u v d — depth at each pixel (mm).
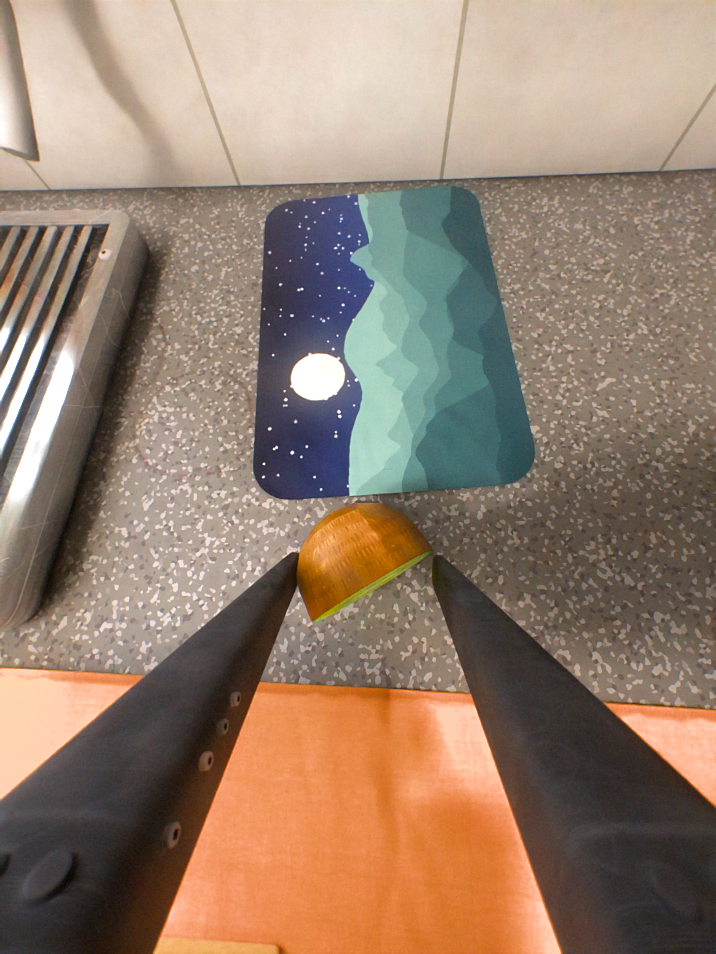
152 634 161
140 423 197
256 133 225
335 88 204
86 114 220
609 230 224
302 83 202
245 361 207
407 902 126
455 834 132
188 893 130
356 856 131
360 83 201
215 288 226
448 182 246
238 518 176
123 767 52
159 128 225
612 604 155
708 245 216
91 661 158
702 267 211
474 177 244
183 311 221
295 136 226
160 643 159
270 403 195
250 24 182
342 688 149
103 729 59
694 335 196
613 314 204
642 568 159
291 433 189
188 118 220
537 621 154
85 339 185
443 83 200
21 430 194
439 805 135
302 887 129
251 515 176
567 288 211
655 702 142
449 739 141
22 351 187
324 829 134
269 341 209
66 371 179
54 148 238
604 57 189
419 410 189
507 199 238
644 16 175
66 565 173
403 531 121
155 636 160
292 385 199
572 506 169
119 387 205
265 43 188
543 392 190
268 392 198
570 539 164
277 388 198
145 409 200
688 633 149
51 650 161
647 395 186
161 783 51
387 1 173
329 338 208
